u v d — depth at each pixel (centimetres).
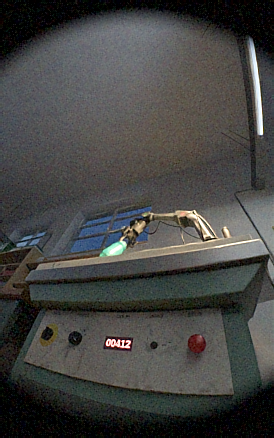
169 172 326.3
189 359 32.4
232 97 230.7
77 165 340.5
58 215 363.5
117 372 34.7
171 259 48.8
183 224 94.8
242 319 35.7
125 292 47.5
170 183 288.9
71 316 52.0
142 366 34.3
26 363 43.1
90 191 377.2
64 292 55.5
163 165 319.0
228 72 209.7
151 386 30.3
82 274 56.9
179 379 29.8
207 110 249.2
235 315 37.1
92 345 42.0
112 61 220.6
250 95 134.0
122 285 49.9
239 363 29.0
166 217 102.4
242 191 198.4
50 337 47.2
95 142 306.4
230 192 207.7
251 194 189.4
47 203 415.7
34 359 42.6
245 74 127.2
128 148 306.8
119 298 46.5
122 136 294.1
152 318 43.2
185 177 287.3
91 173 348.5
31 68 230.6
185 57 206.7
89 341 43.2
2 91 255.3
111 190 364.4
